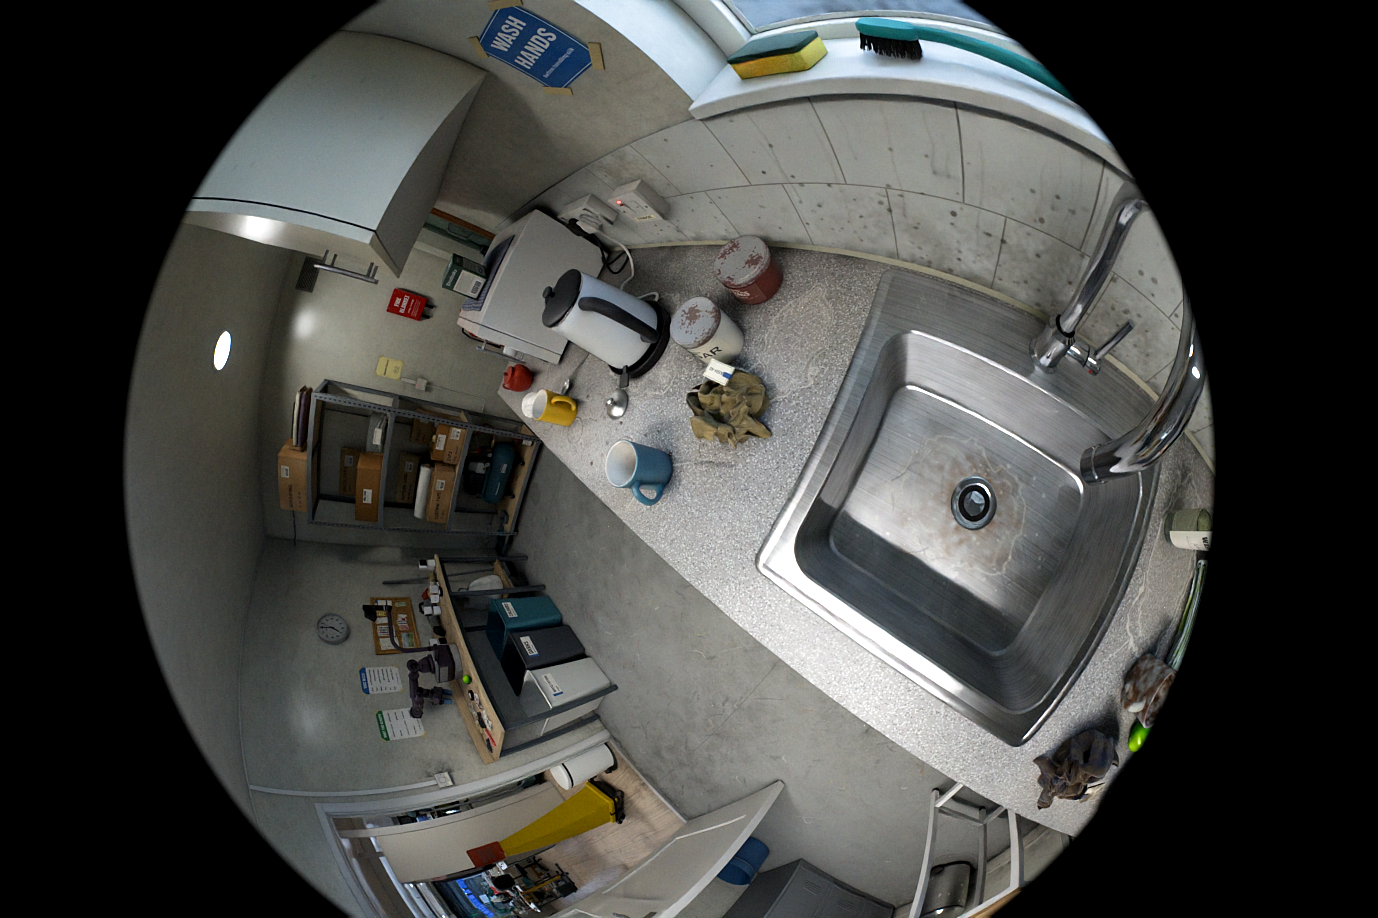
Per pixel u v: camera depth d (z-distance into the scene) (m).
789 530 0.426
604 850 1.690
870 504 0.498
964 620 0.353
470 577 2.620
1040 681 0.165
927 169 0.164
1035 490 0.299
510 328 0.729
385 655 1.413
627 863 1.496
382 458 1.873
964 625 0.351
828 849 0.751
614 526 1.983
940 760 0.212
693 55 0.174
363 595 1.678
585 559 2.136
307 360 1.253
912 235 0.274
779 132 0.227
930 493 0.430
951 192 0.169
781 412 0.456
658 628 1.668
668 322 0.613
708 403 0.477
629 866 1.476
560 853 2.159
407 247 0.591
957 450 0.405
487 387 2.467
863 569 0.490
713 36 0.155
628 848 1.527
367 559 1.990
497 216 0.776
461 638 1.541
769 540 0.441
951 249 0.246
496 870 2.195
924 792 0.618
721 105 0.203
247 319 0.571
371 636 1.452
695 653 1.498
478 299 0.745
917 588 0.421
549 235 0.666
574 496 2.296
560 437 0.832
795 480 0.432
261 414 1.047
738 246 0.447
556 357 0.861
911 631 0.331
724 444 0.513
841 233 0.361
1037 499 0.295
